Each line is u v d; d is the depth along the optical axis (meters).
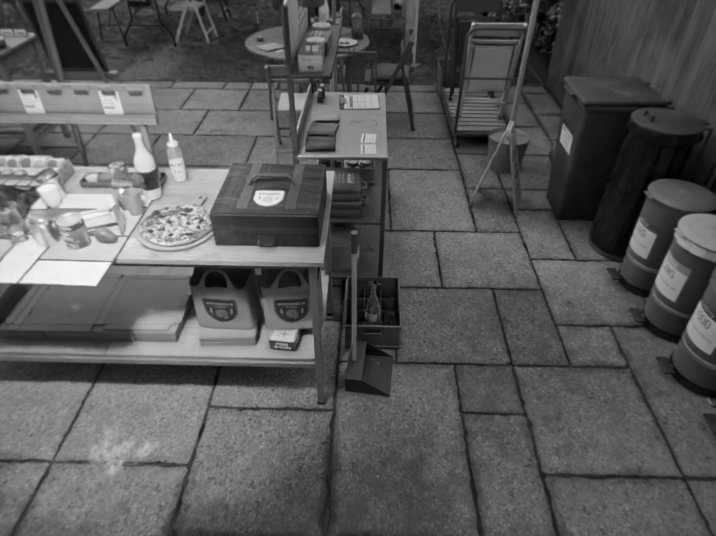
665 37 3.476
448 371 2.620
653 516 2.052
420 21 7.926
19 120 2.199
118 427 2.354
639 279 3.026
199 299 2.227
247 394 2.501
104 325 2.355
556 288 3.126
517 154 3.742
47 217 1.904
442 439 2.316
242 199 1.952
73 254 1.905
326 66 2.358
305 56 2.248
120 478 2.163
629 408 2.450
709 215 2.600
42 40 3.975
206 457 2.240
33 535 1.981
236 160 4.401
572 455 2.258
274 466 2.209
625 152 3.031
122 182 2.096
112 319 2.375
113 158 4.415
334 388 2.533
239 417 2.399
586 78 3.414
